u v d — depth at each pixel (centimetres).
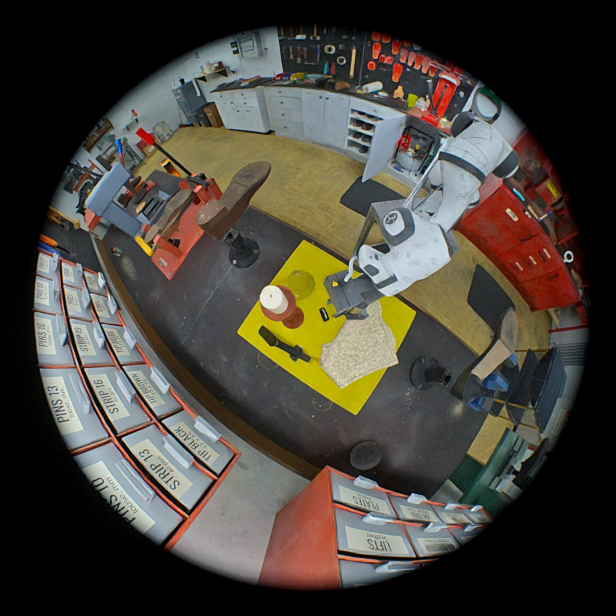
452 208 31.6
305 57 83.9
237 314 57.9
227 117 176.0
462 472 53.5
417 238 29.5
